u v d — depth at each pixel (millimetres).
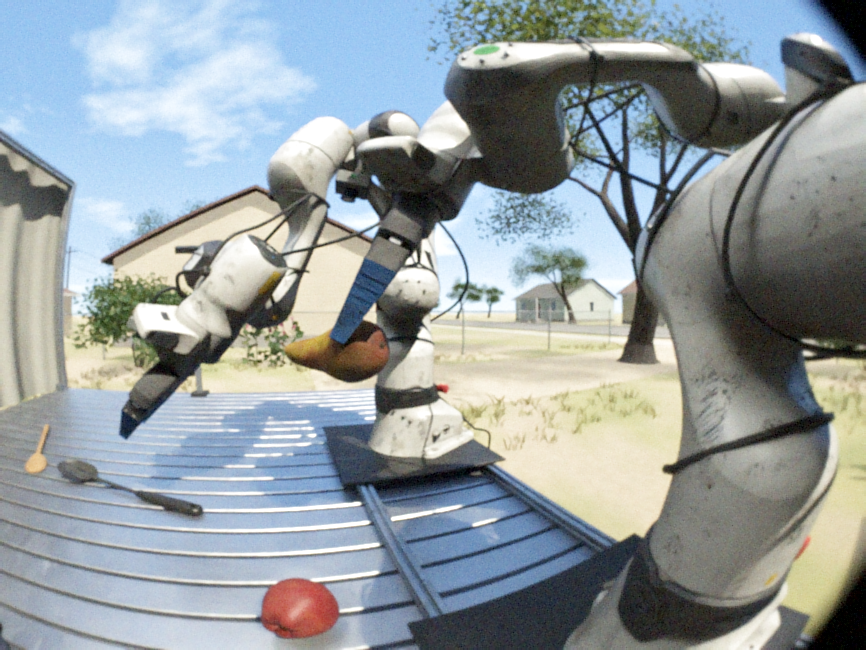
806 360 110
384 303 562
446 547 340
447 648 161
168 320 363
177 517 376
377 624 215
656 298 173
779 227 58
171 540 320
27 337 839
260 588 260
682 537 92
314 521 408
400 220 266
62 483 384
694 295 126
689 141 216
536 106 213
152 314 355
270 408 996
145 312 351
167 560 278
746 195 73
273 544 346
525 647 145
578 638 128
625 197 4752
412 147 273
